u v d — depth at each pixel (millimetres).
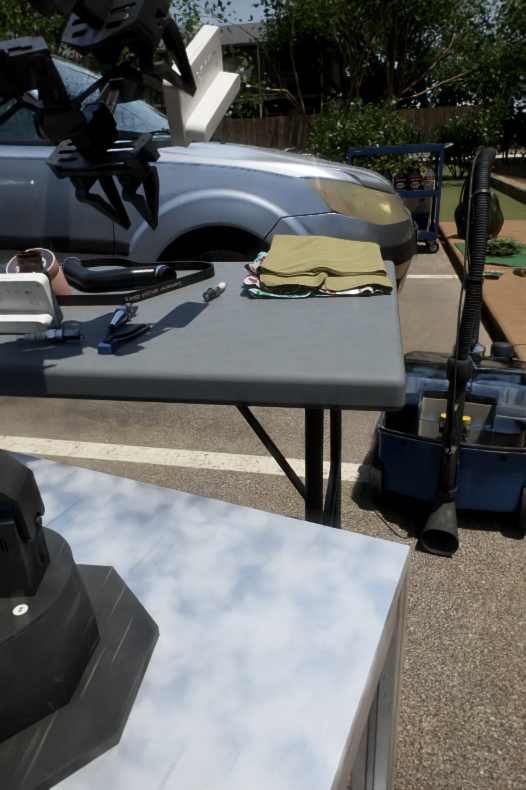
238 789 323
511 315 2849
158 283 1002
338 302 863
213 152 2454
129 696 370
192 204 2281
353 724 356
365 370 612
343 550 503
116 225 2382
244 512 561
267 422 2124
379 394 602
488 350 2694
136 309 882
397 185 4688
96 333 779
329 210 2242
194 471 1834
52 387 678
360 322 767
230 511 564
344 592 457
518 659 1132
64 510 579
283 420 2133
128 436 2075
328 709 365
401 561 487
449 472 1352
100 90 669
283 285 910
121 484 618
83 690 376
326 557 496
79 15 542
